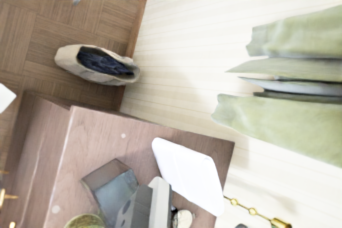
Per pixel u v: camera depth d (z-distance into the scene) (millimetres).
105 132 642
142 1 1458
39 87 1325
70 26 1359
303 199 638
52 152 709
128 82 1209
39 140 836
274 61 591
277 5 801
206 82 972
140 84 1332
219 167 799
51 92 1351
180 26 1166
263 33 651
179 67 1113
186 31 1125
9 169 1118
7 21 1242
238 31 901
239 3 922
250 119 579
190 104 1015
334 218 582
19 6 1256
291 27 578
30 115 1011
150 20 1382
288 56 579
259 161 746
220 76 924
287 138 509
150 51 1320
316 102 515
